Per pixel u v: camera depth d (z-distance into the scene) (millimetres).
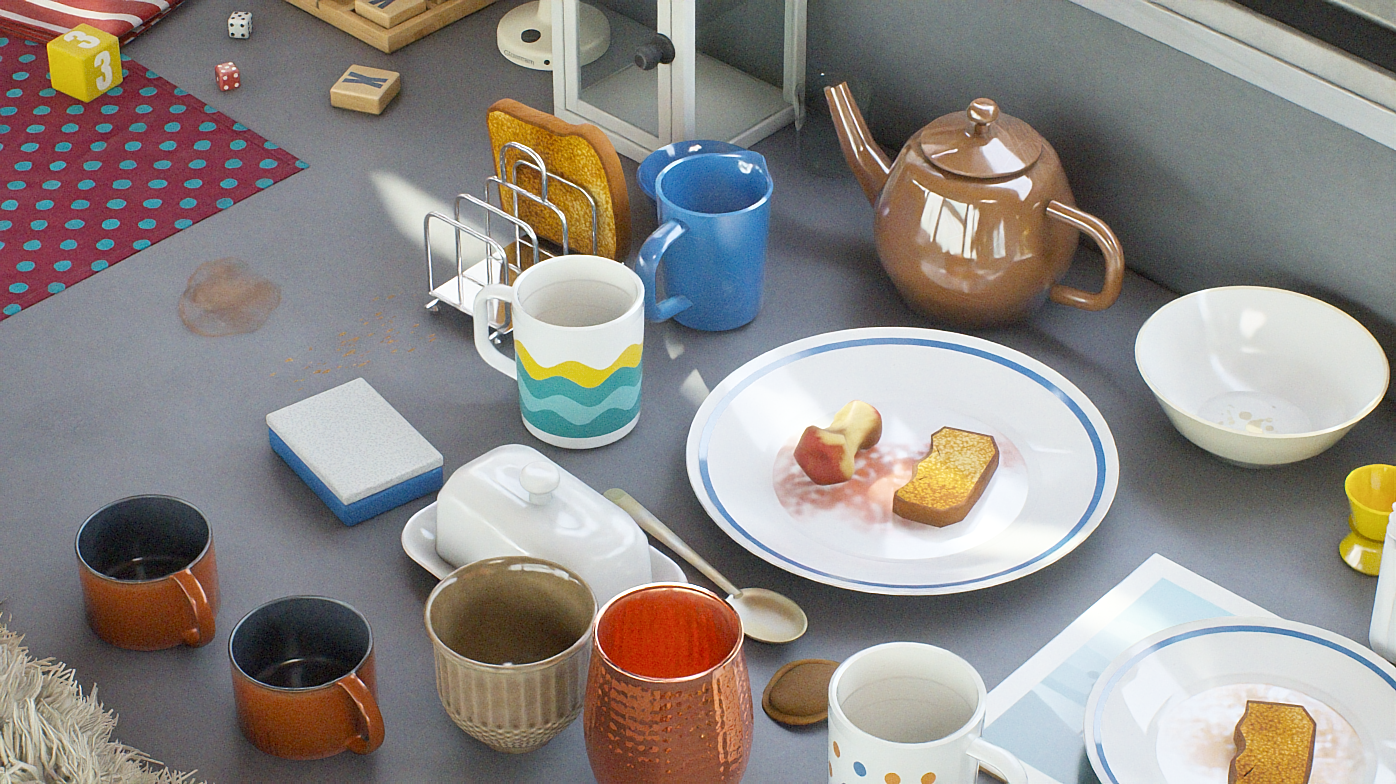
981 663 1698
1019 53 2023
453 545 1745
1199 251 1979
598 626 1553
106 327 1966
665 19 2039
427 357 1938
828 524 1791
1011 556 1750
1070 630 1713
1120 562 1771
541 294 1866
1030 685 1675
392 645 1710
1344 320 1875
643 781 1544
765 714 1664
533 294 1861
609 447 1861
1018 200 1901
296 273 2017
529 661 1669
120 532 1745
